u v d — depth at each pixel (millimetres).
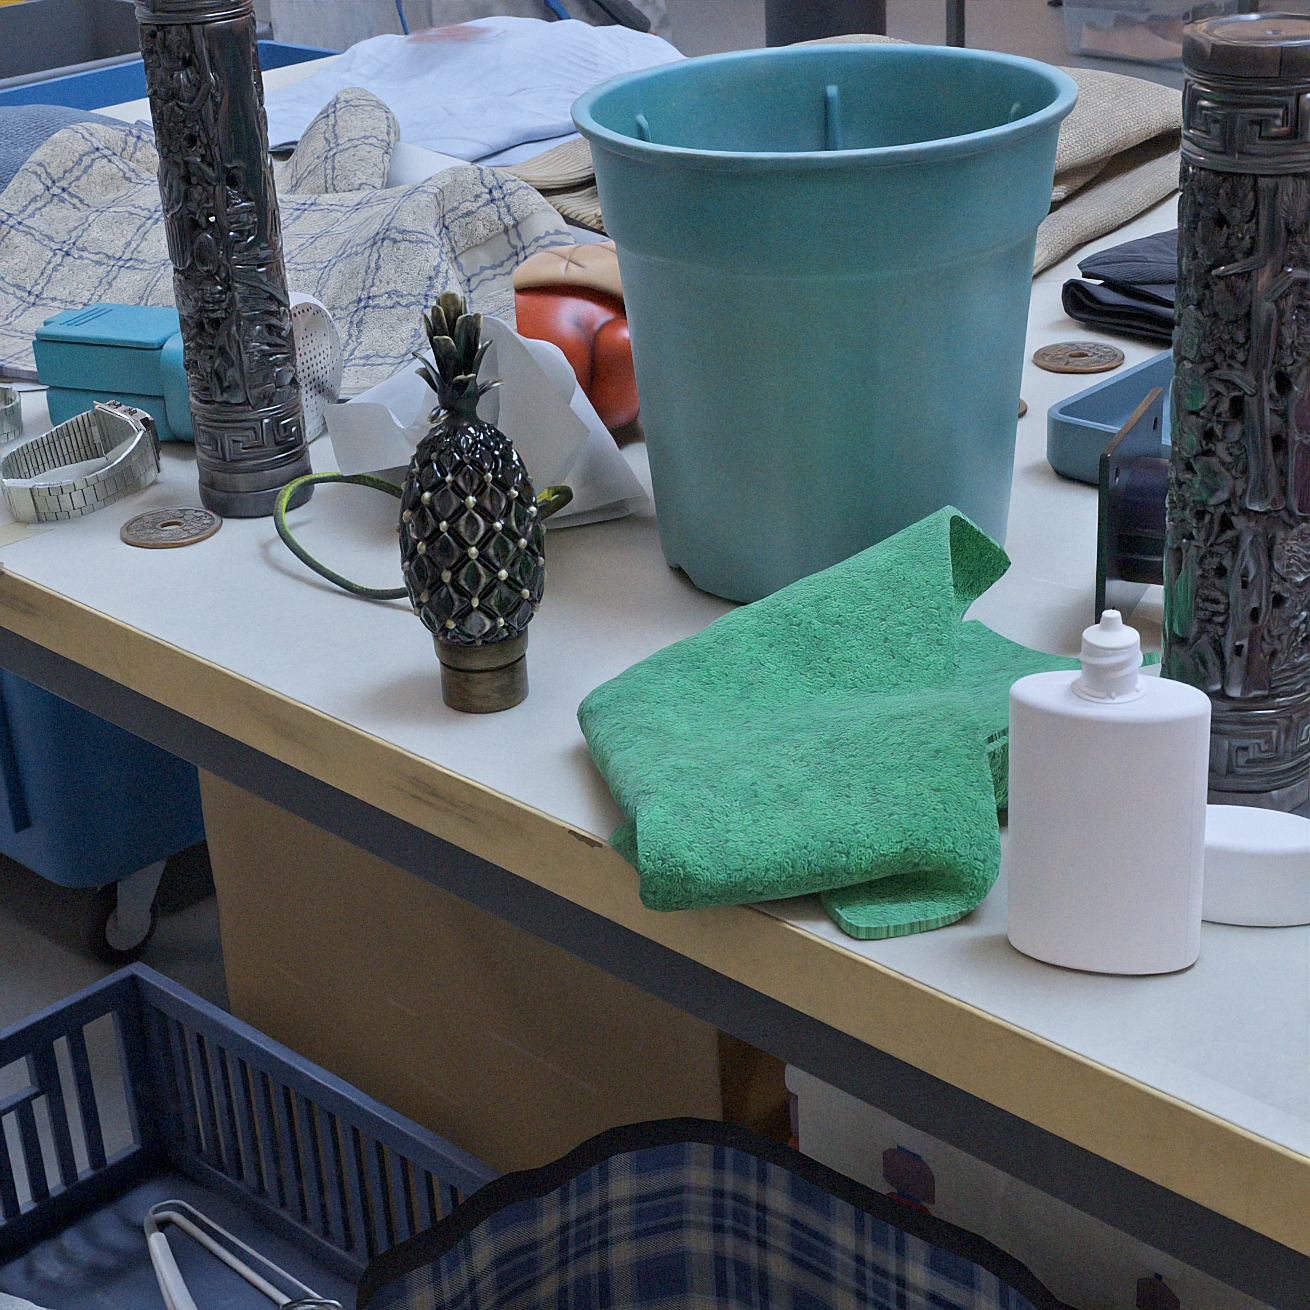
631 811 643
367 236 1069
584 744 727
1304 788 647
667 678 710
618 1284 1242
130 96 2181
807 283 744
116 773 1945
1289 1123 540
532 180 1251
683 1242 1243
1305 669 633
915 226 735
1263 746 635
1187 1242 593
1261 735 634
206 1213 1715
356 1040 1636
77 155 1177
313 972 1648
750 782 647
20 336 1109
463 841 722
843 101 863
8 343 1101
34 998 2000
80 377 996
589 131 762
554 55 1520
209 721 808
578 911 730
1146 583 771
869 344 755
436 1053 1566
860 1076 661
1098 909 589
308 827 1588
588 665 778
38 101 2116
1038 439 944
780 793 643
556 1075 1474
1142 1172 564
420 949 1538
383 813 791
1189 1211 589
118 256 1145
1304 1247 536
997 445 802
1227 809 623
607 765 678
